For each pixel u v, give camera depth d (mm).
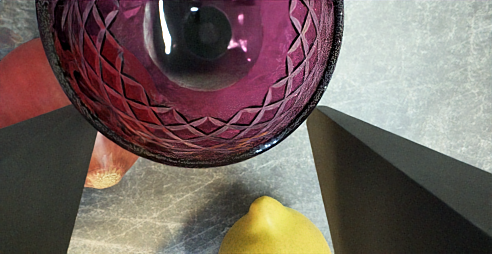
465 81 219
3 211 67
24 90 131
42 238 82
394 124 222
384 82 214
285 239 172
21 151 72
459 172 68
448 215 55
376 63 211
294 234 176
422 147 82
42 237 82
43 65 135
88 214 220
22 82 132
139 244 228
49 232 85
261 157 220
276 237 172
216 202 225
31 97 131
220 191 224
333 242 104
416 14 206
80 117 104
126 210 221
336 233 101
